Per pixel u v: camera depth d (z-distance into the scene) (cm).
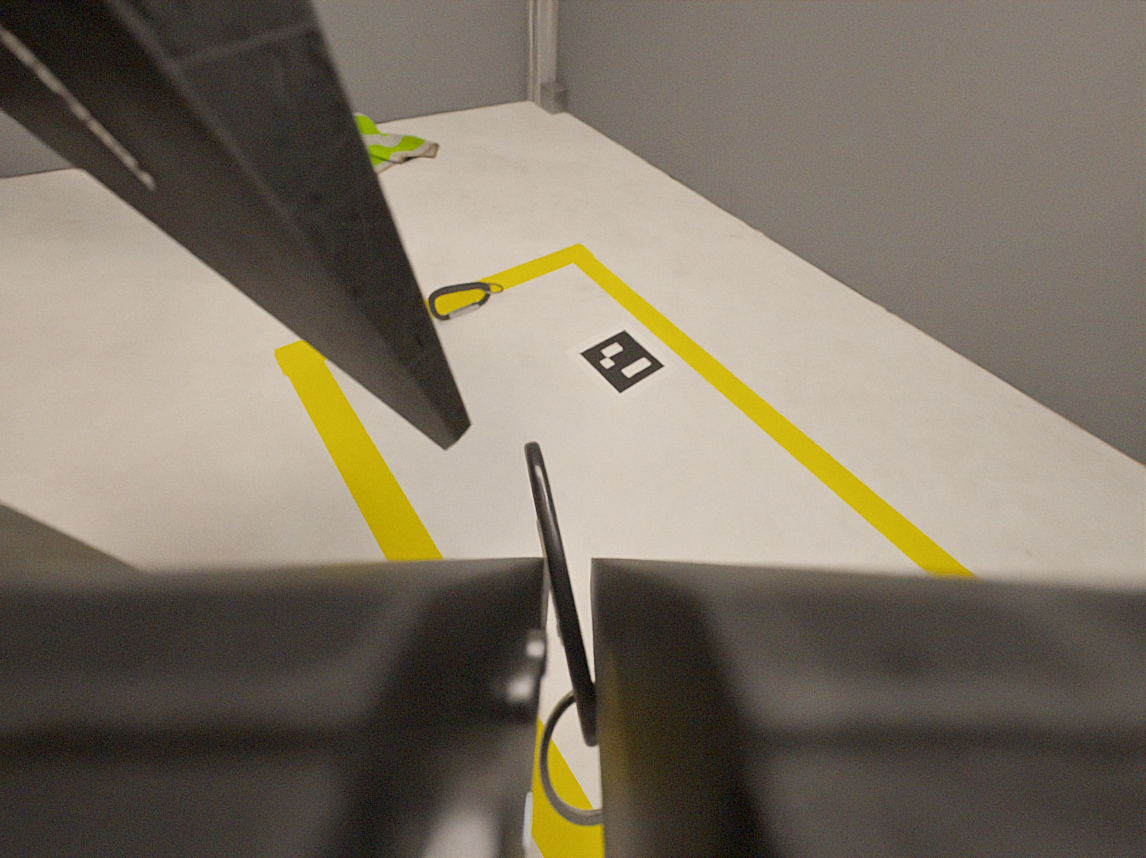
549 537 7.8
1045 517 32.0
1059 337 36.3
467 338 37.0
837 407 36.6
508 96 69.5
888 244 42.8
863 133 40.0
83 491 25.9
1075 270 33.6
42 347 31.8
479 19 59.3
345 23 51.0
